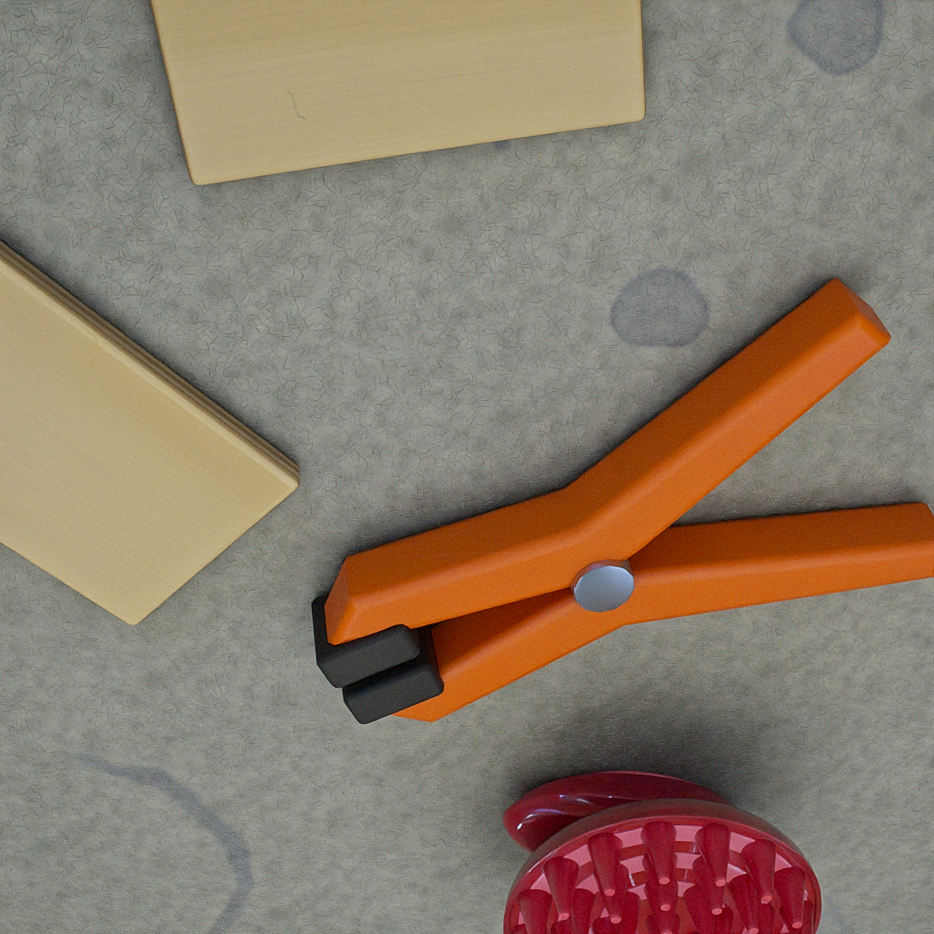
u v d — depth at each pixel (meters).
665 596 0.330
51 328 0.284
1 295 0.278
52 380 0.291
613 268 0.301
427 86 0.265
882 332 0.298
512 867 0.410
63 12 0.256
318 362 0.306
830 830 0.419
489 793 0.391
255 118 0.264
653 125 0.283
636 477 0.312
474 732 0.376
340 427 0.316
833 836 0.421
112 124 0.270
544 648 0.334
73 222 0.280
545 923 0.354
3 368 0.288
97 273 0.287
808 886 0.360
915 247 0.307
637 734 0.384
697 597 0.331
